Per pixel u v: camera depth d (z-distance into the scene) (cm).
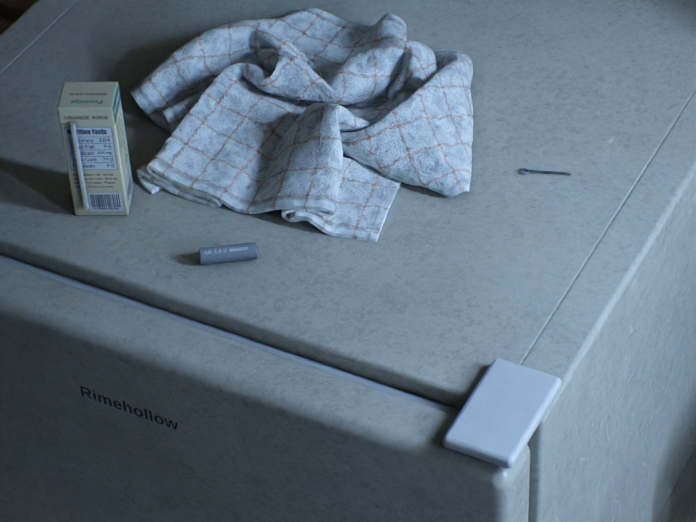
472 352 163.8
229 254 172.2
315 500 166.6
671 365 194.3
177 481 174.4
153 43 197.9
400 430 158.1
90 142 172.9
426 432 157.9
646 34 195.9
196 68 188.8
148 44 197.8
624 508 193.5
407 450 157.2
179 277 172.0
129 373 167.8
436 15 199.6
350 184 179.4
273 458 165.7
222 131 183.6
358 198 178.3
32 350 172.5
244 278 171.6
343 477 162.8
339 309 168.2
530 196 178.3
